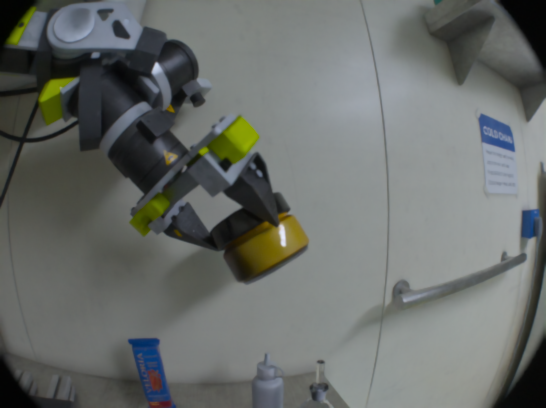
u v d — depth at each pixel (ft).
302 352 1.242
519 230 1.706
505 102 1.692
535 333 1.597
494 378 1.759
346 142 1.291
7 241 0.918
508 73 1.591
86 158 1.036
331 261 1.271
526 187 1.751
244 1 1.187
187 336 1.128
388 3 1.395
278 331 1.217
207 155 0.594
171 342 1.111
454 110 1.484
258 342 1.196
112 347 1.045
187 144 1.137
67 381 0.766
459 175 1.476
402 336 1.378
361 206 1.306
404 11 1.425
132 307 1.077
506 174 1.630
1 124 0.897
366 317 1.317
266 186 0.721
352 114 1.301
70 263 1.013
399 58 1.386
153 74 0.650
